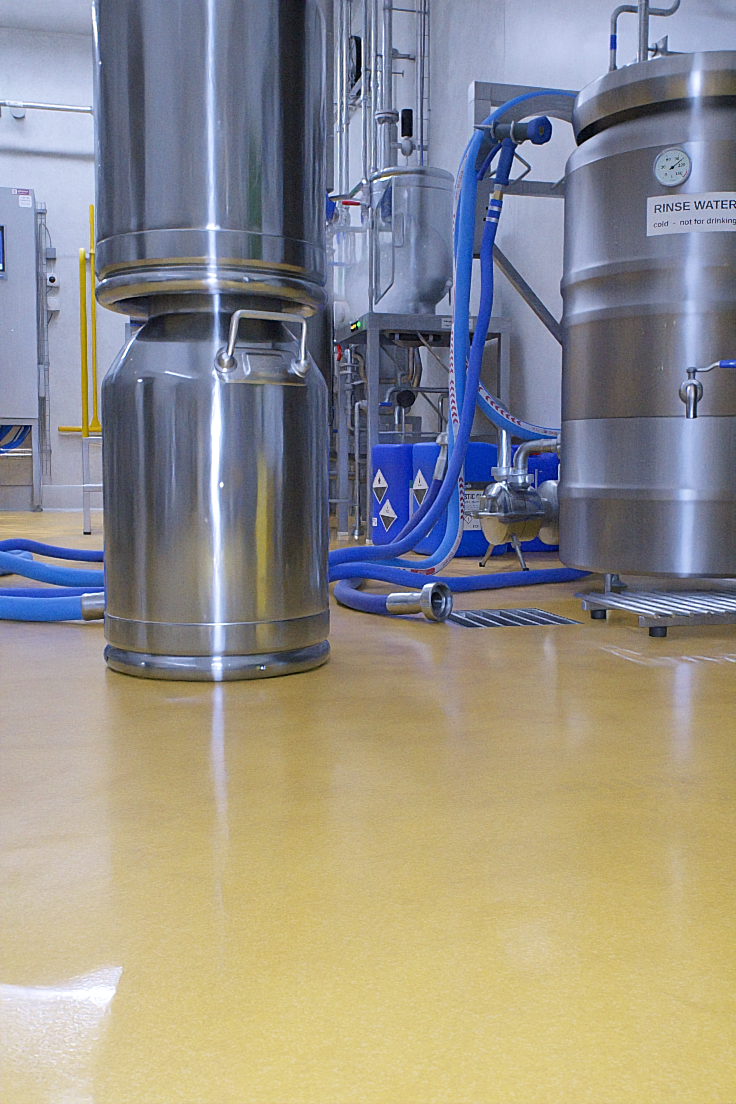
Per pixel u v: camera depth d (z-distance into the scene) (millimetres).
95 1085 550
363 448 5961
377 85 5712
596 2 3748
